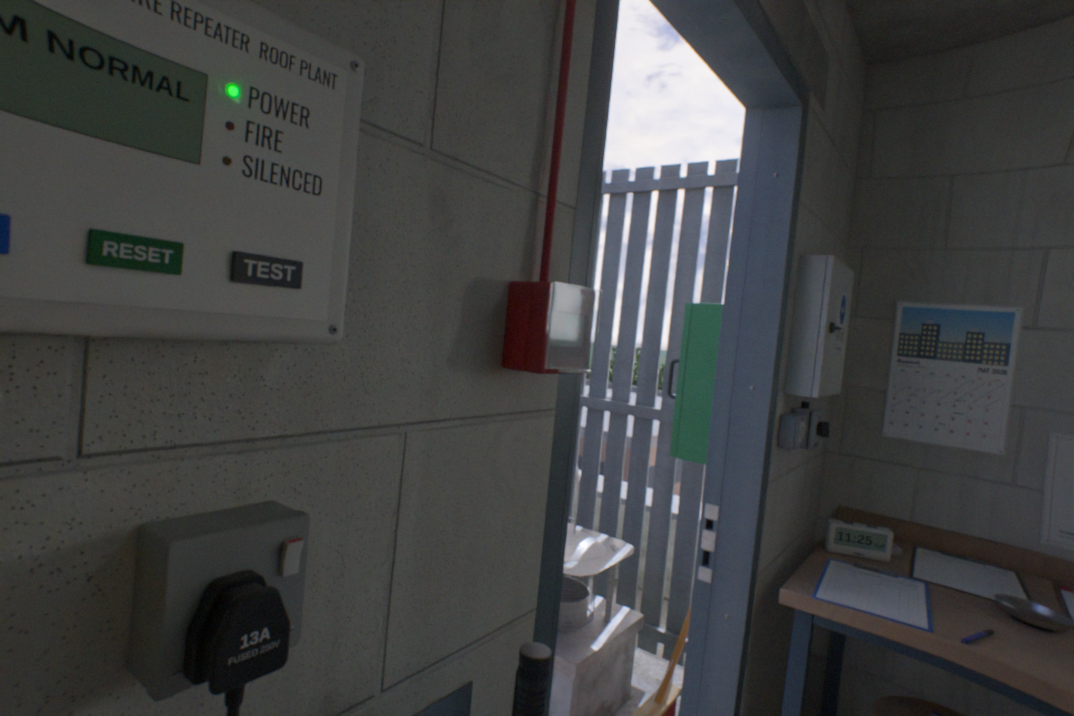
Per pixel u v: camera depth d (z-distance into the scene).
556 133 0.598
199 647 0.320
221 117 0.305
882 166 1.915
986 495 1.735
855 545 1.642
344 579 0.459
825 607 1.325
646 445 2.618
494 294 0.566
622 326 2.702
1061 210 1.667
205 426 0.364
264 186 0.326
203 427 0.363
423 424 0.509
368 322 0.452
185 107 0.290
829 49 1.519
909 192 1.869
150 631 0.324
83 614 0.323
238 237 0.318
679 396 1.757
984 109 1.767
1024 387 1.693
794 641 1.397
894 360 1.879
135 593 0.336
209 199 0.304
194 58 0.291
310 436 0.423
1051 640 1.290
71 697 0.325
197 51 0.292
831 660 1.903
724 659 1.438
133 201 0.277
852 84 1.788
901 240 1.879
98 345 0.315
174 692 0.323
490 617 0.612
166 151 0.286
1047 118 1.695
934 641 1.207
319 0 0.395
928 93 1.846
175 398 0.349
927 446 1.823
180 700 0.368
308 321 0.356
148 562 0.328
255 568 0.354
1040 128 1.700
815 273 1.436
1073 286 1.648
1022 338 1.698
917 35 1.751
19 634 0.305
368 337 0.454
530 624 0.672
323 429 0.431
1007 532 1.708
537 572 0.673
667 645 2.507
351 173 0.370
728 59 1.185
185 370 0.352
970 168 1.779
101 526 0.324
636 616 2.382
